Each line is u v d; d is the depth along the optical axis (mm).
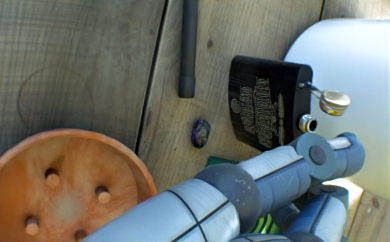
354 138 124
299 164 105
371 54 270
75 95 284
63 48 270
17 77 259
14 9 245
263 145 322
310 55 328
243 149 378
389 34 270
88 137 263
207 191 88
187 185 91
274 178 99
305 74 263
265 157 105
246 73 319
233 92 341
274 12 353
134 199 326
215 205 84
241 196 92
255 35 349
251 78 313
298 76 261
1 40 246
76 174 294
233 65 339
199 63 328
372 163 267
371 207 535
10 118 263
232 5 329
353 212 512
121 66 295
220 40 332
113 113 303
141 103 312
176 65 318
